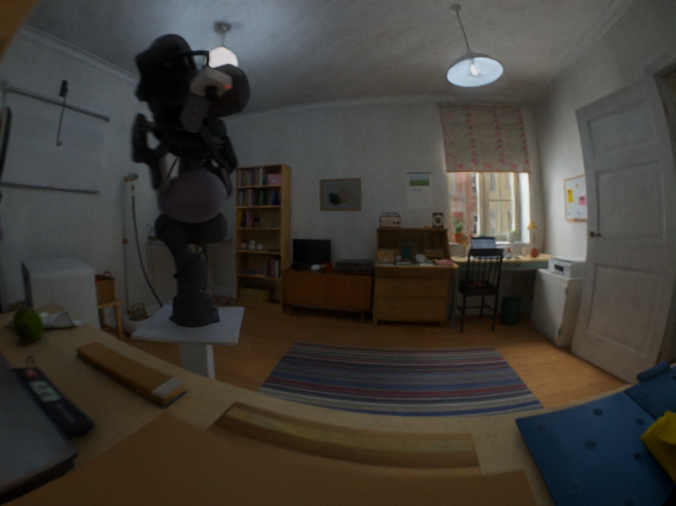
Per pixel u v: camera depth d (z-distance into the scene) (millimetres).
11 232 1374
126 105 2430
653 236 624
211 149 321
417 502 101
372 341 2300
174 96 304
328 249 3161
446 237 2575
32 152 1509
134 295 2570
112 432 216
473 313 2638
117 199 2411
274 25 1826
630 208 843
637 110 663
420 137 2955
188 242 857
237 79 440
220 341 723
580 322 1236
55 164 1725
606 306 993
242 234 3642
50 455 119
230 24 1787
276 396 1495
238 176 3544
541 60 1583
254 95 3135
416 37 1817
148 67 288
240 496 120
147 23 1625
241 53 2217
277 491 127
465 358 1719
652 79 449
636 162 756
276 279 3269
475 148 2664
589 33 939
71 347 394
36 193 1589
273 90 3008
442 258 2603
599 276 1118
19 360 287
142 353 437
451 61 2061
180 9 1538
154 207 2902
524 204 2546
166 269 3061
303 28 1862
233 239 3849
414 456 198
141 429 175
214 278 3962
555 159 2019
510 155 2492
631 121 743
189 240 843
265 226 3635
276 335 2514
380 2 1479
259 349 2195
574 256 1689
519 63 1763
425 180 2927
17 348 319
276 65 2450
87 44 1684
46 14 1149
